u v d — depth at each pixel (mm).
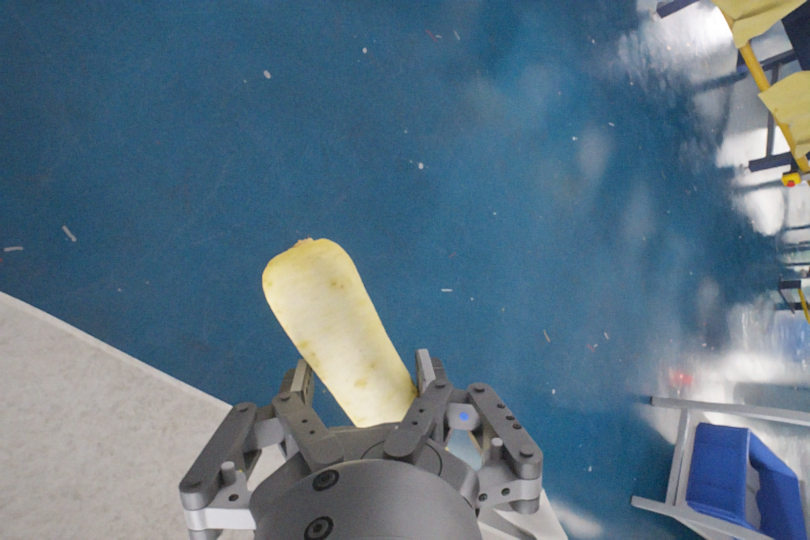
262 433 219
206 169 1236
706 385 2868
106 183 1092
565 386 2025
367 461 145
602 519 2076
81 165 1064
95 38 1111
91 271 1053
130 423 391
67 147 1051
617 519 2146
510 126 2016
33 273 987
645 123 2779
